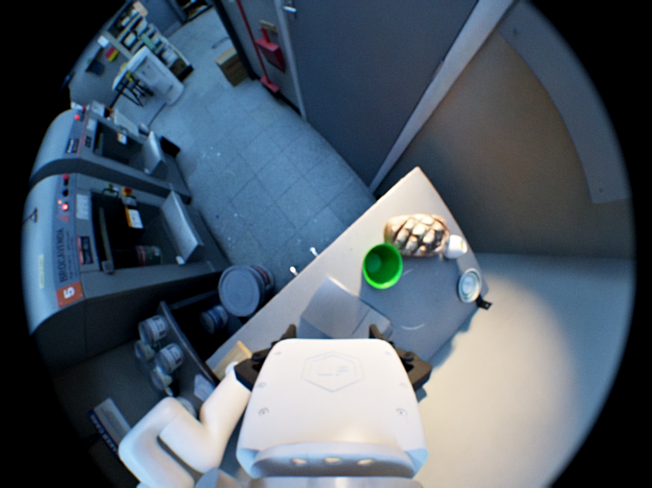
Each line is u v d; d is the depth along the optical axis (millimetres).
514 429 105
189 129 1345
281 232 1349
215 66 1321
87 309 204
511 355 229
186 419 186
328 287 421
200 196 1356
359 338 423
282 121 1329
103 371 288
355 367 99
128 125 718
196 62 1322
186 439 152
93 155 295
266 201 1346
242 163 1343
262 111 1329
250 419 57
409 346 446
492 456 99
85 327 198
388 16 217
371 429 53
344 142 1091
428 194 437
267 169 1340
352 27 319
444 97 326
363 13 247
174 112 1344
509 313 310
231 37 723
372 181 1198
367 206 1333
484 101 232
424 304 443
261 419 58
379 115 625
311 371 97
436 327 444
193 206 1359
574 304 123
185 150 1350
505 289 375
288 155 1335
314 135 1327
